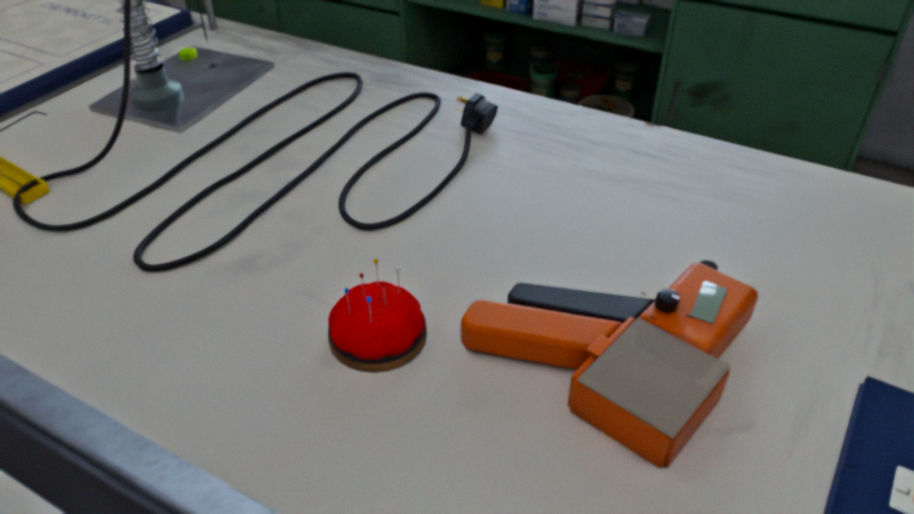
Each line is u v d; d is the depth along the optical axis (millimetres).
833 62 1738
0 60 958
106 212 725
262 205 730
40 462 290
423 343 585
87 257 681
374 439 519
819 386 551
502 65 2740
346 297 582
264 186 768
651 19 2114
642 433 490
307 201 746
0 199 756
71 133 858
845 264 659
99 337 601
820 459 502
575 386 515
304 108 898
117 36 1013
